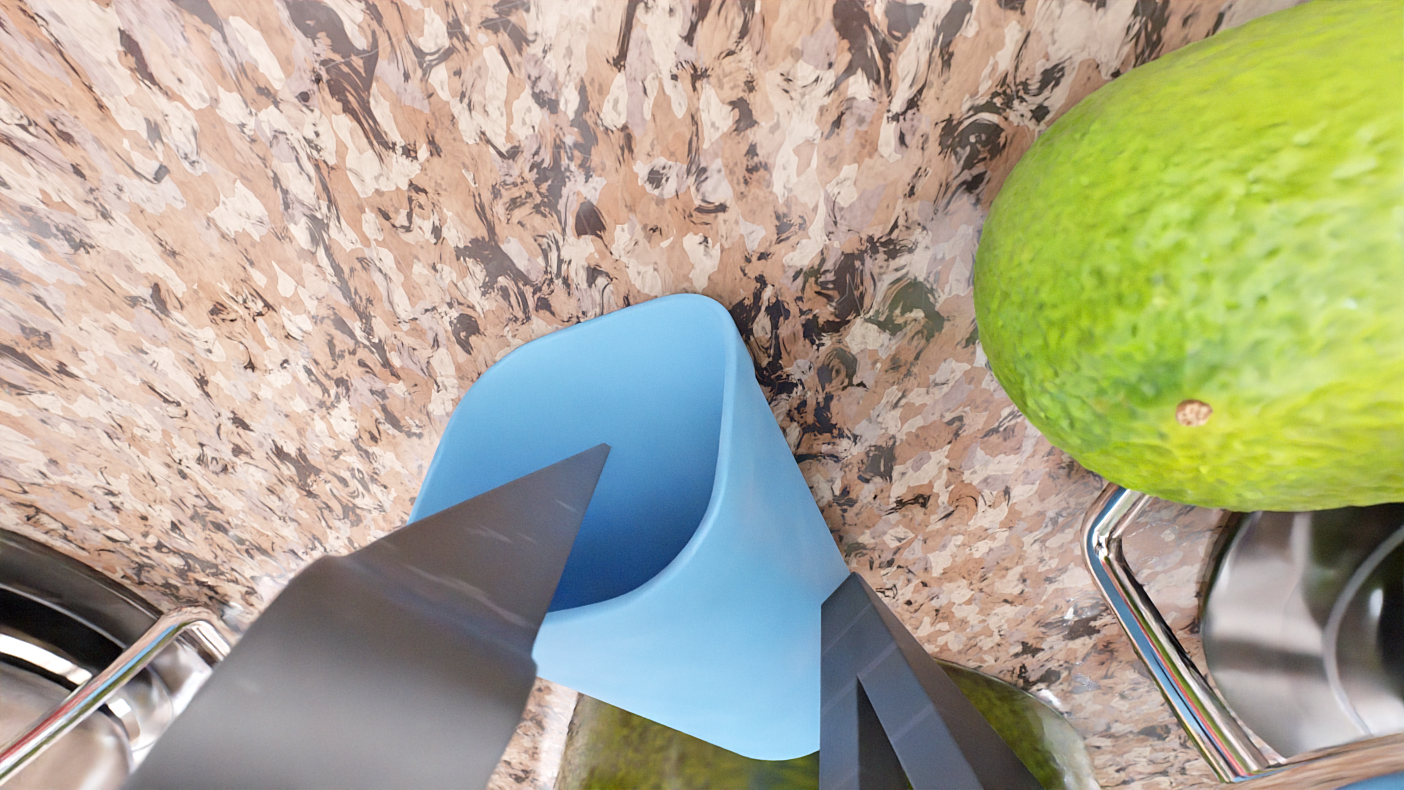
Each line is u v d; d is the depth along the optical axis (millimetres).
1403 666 188
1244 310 66
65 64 121
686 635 109
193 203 136
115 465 203
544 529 88
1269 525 159
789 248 127
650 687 126
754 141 114
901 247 124
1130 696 231
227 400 177
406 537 73
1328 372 65
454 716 51
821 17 100
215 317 157
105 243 146
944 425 154
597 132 116
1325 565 166
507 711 53
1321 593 173
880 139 111
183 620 241
